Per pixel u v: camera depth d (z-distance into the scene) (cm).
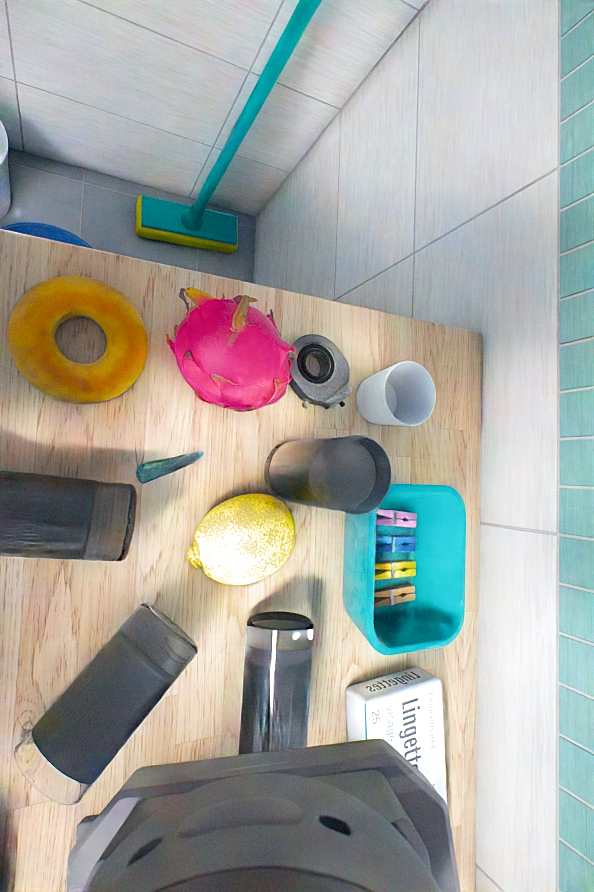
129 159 121.3
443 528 52.2
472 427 61.0
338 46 86.9
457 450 59.8
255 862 7.4
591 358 49.5
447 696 57.3
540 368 54.8
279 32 84.6
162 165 123.2
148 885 7.4
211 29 84.5
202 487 45.6
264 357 39.7
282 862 7.5
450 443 59.3
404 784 16.0
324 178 106.8
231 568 40.0
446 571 51.5
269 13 81.1
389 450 55.3
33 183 120.6
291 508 49.6
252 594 47.3
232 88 97.4
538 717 52.1
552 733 50.5
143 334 41.2
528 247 57.3
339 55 88.8
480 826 57.9
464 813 57.6
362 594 46.0
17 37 87.5
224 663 45.8
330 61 90.1
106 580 41.6
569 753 48.8
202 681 44.8
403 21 81.7
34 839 38.4
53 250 41.0
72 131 111.8
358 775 15.7
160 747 42.9
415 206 77.4
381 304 83.8
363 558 46.3
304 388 48.4
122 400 42.9
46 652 39.4
